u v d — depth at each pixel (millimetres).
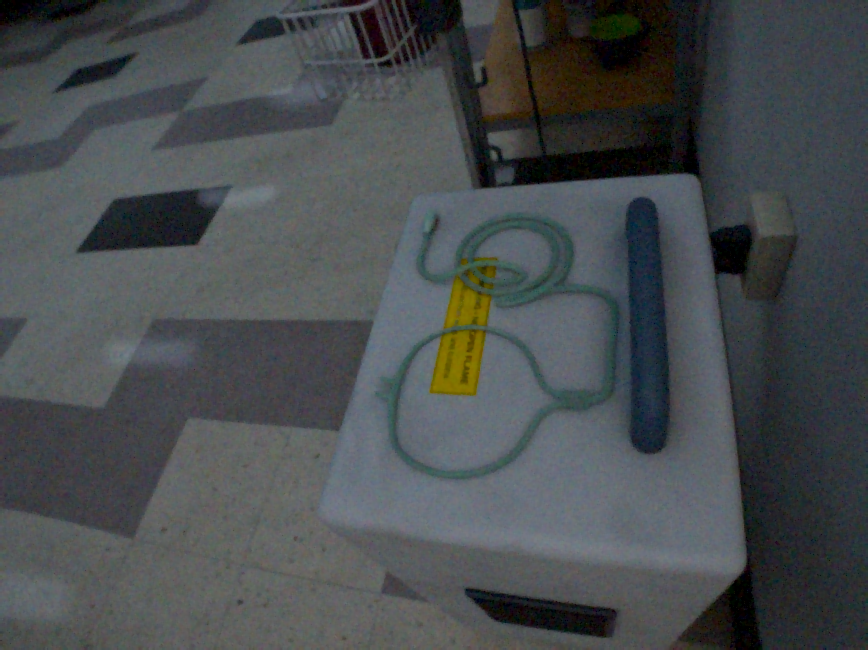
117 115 2731
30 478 1356
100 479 1291
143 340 1564
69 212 2210
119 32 3792
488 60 1493
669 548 322
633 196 509
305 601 986
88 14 4467
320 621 957
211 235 1796
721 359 390
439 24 767
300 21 2800
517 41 1517
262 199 1846
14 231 2266
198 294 1623
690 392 379
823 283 502
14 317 1845
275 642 953
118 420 1396
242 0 3354
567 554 342
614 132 1561
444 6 748
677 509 334
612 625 499
